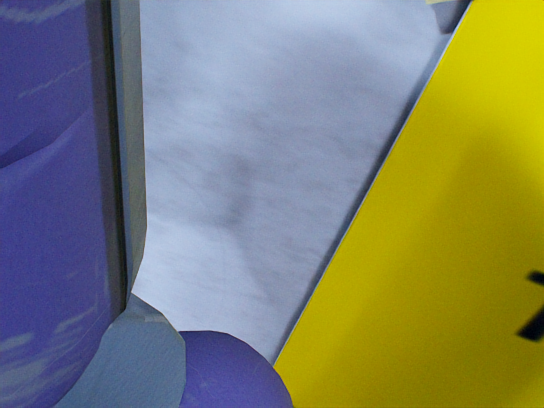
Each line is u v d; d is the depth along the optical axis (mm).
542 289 133
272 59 116
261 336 174
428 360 157
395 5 104
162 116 131
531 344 145
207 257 157
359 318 152
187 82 124
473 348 150
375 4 105
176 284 167
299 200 138
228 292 164
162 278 166
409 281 140
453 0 102
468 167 117
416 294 142
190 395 70
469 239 128
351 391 173
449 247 131
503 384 157
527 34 98
